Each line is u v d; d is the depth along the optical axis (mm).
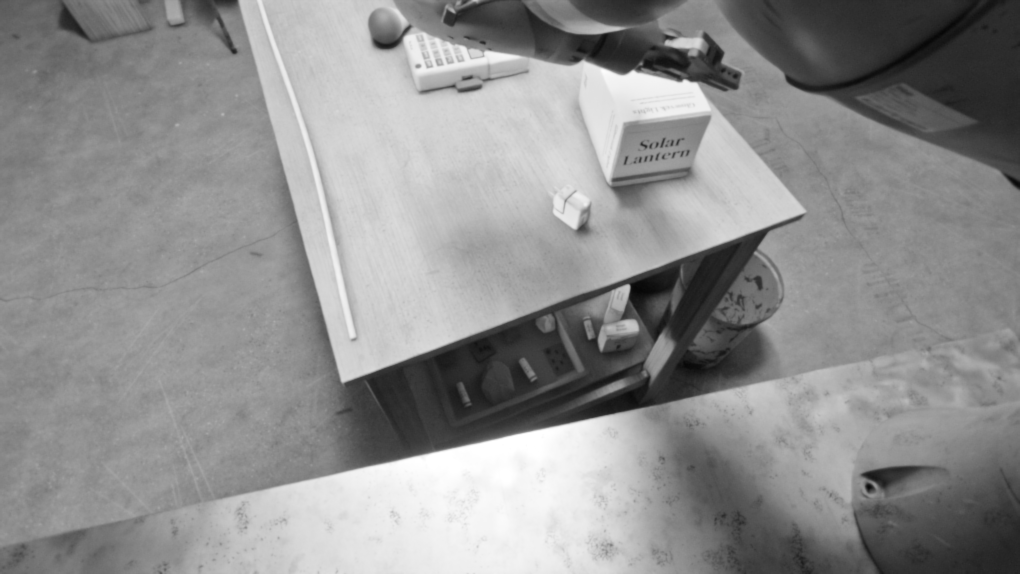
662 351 1288
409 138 901
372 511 582
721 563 557
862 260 1805
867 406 641
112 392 1572
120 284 1757
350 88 963
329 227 798
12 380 1590
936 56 173
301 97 951
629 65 570
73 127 2119
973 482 473
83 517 1401
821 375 660
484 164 871
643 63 608
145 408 1548
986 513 460
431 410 1339
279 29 1049
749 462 608
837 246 1833
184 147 2066
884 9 167
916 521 517
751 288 1493
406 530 572
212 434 1510
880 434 604
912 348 1643
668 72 612
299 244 1837
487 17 501
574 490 593
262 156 2041
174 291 1744
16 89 2229
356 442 1499
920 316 1699
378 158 878
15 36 2405
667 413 636
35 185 1970
